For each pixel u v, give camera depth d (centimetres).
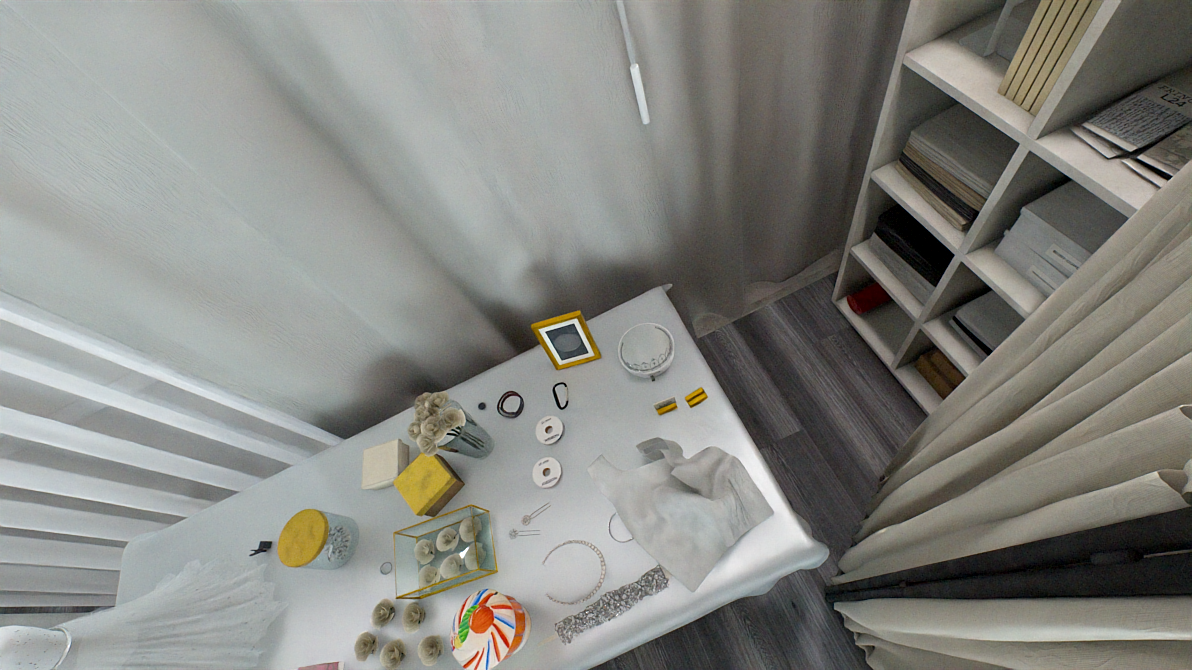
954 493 79.5
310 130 90.1
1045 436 52.9
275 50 80.4
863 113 154.5
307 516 118.6
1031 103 92.2
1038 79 89.0
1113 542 32.2
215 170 84.6
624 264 147.2
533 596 108.4
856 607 107.9
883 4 121.9
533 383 134.2
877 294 187.4
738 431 113.2
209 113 77.1
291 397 140.3
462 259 131.2
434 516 123.2
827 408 183.6
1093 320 49.2
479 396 136.7
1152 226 51.7
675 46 112.4
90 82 76.1
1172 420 30.5
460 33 85.5
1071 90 82.1
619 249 141.1
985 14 108.2
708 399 118.8
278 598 124.3
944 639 68.7
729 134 129.0
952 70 103.2
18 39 70.0
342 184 97.2
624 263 146.8
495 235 118.9
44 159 81.7
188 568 132.2
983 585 50.1
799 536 99.8
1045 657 44.6
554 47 91.3
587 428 123.8
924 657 96.6
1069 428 49.6
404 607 114.8
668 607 100.1
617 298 161.2
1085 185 85.5
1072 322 62.0
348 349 138.7
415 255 118.3
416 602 112.4
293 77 84.3
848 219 197.1
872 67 140.4
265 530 134.8
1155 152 80.8
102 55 67.6
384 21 78.3
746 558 100.8
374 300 119.1
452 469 127.7
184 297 103.3
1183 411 30.7
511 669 102.6
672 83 120.5
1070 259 101.0
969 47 104.8
